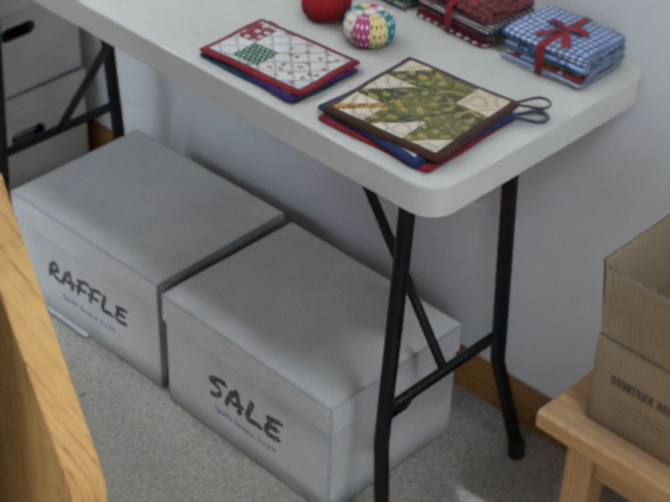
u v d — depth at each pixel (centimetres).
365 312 251.1
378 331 247.1
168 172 283.3
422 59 212.4
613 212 230.2
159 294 257.0
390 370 222.1
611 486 200.1
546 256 244.6
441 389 254.7
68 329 282.3
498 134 196.9
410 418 251.3
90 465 58.2
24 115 307.6
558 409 199.3
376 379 237.6
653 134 218.4
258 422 249.0
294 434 242.7
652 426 190.1
